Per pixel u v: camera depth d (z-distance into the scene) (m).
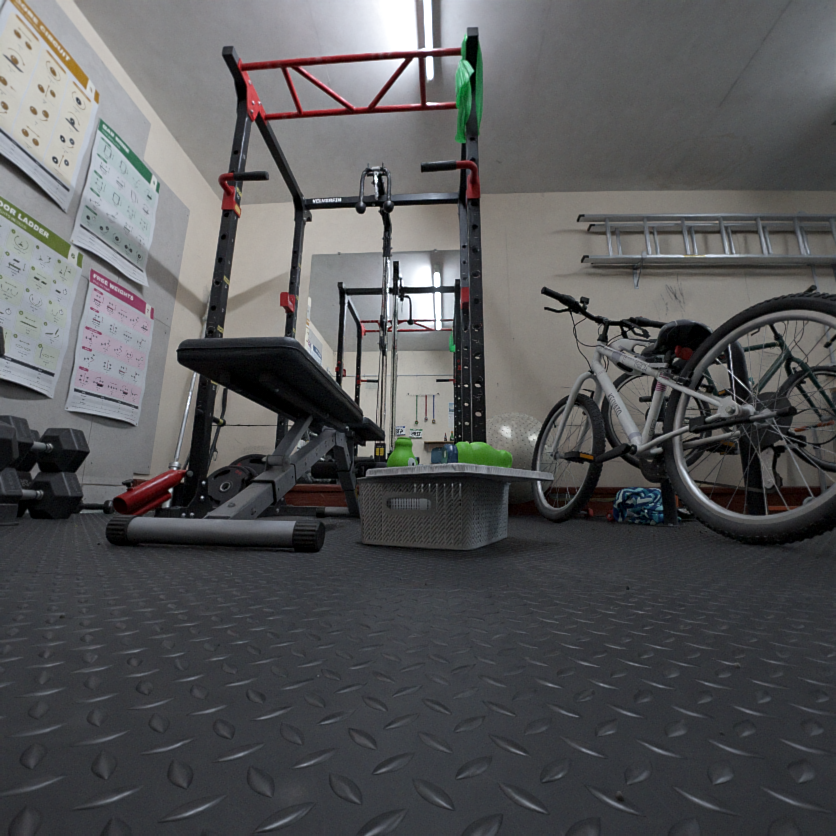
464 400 2.222
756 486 1.071
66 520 1.385
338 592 0.416
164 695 0.189
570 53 2.115
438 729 0.167
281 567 0.560
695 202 3.041
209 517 0.776
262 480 0.961
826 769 0.134
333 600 0.383
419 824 0.115
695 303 2.876
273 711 0.179
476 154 1.659
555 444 1.810
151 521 0.754
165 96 2.362
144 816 0.114
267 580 0.470
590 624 0.313
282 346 0.816
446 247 3.096
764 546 0.832
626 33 2.004
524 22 1.974
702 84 2.246
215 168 2.922
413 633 0.291
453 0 1.886
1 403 1.586
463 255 2.403
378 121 2.550
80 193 1.939
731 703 0.184
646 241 2.859
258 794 0.126
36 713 0.166
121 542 0.751
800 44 1.993
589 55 2.121
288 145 2.731
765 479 0.915
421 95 1.841
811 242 2.915
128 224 2.234
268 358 0.819
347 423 1.654
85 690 0.190
